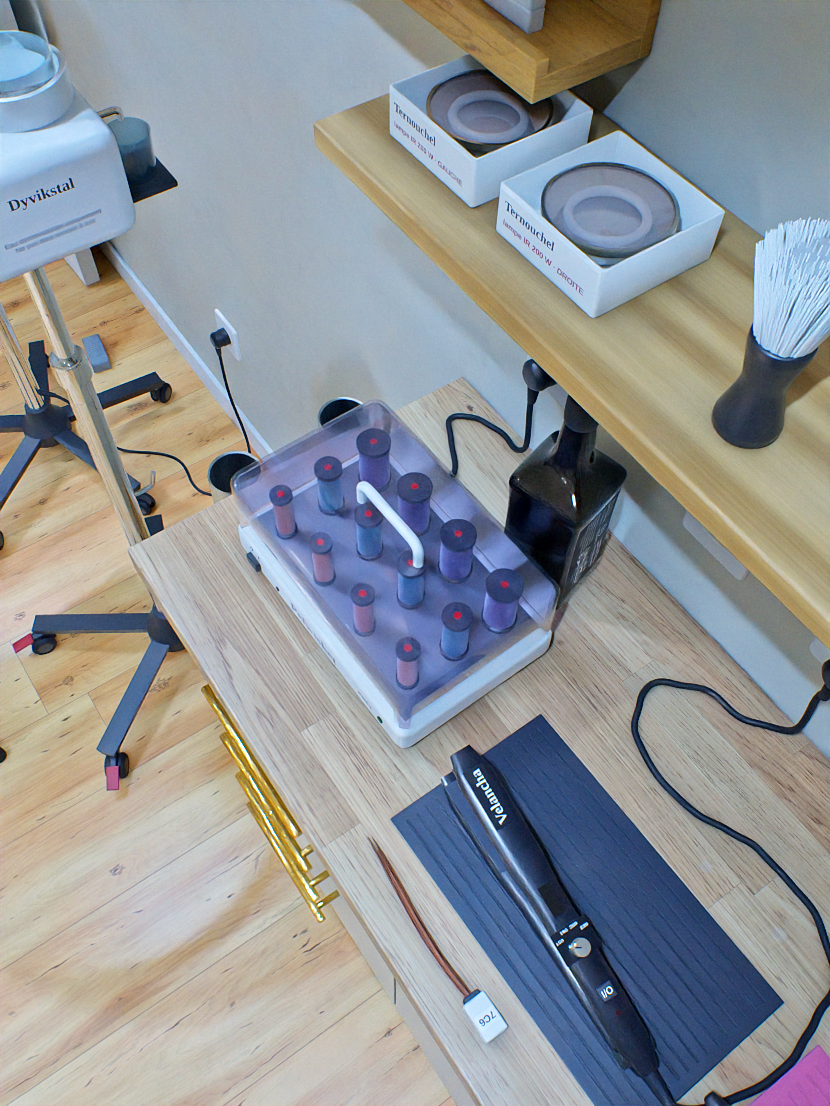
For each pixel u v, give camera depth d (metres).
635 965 0.838
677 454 0.592
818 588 0.543
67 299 2.493
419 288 1.193
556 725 0.957
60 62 0.986
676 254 0.655
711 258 0.687
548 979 0.831
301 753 0.938
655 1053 0.802
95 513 2.139
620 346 0.640
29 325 2.441
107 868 1.731
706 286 0.672
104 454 1.421
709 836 0.901
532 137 0.694
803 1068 0.797
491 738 0.949
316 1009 1.614
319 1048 1.583
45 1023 1.596
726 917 0.863
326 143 0.762
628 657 0.999
